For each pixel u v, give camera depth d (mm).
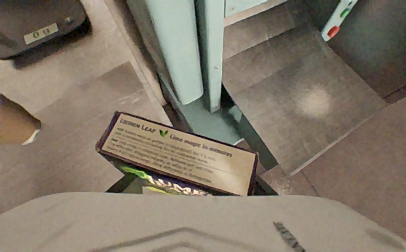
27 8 344
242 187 95
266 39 439
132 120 109
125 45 319
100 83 289
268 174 1062
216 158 102
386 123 1128
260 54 434
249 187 96
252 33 429
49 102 287
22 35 319
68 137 260
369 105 398
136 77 289
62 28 320
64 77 303
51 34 317
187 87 395
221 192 95
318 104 403
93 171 242
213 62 335
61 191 234
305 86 420
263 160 442
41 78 306
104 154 100
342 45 566
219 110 527
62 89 295
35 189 237
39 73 310
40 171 245
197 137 107
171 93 552
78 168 244
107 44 322
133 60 306
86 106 276
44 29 322
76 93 285
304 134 383
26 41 313
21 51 306
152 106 270
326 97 408
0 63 322
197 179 96
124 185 98
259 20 429
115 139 104
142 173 107
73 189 235
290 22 448
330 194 1004
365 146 1084
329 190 1012
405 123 1122
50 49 328
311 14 457
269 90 420
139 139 105
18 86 302
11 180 242
